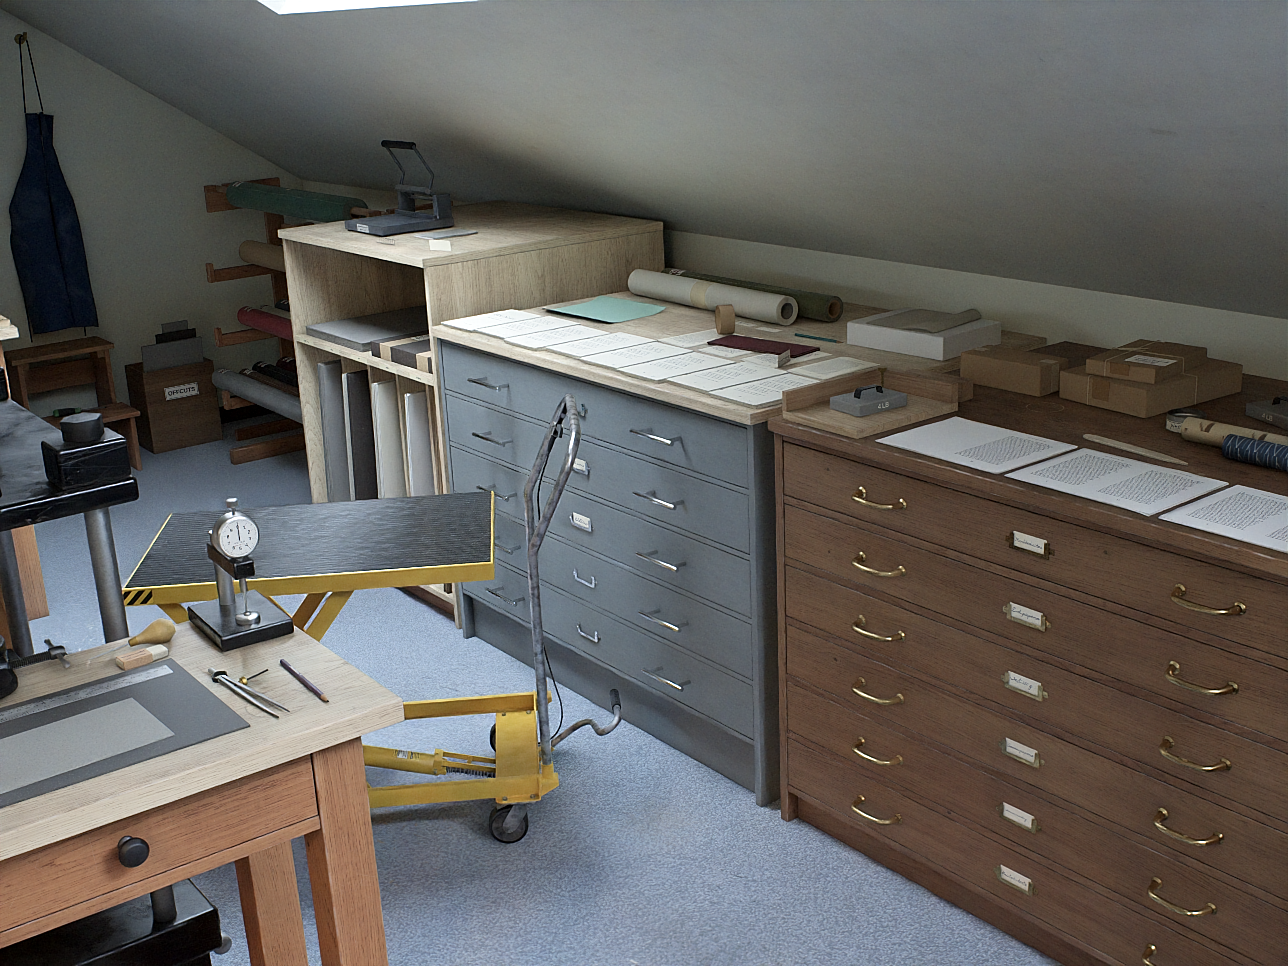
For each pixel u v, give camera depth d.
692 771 3.359
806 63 2.770
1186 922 2.346
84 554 4.926
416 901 2.907
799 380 3.109
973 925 2.750
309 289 4.639
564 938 2.770
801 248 4.058
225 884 2.989
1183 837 2.262
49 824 1.527
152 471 5.820
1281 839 2.171
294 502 5.365
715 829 3.117
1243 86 2.134
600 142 3.889
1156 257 2.959
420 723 3.644
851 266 3.923
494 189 4.995
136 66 5.550
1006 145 2.738
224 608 2.001
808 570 2.899
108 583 2.010
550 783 3.053
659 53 3.053
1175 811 2.317
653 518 3.279
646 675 3.440
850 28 2.534
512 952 2.735
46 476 1.970
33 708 1.768
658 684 3.408
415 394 4.163
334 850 1.799
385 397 4.310
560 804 3.244
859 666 2.841
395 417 4.350
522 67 3.543
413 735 3.585
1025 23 2.242
